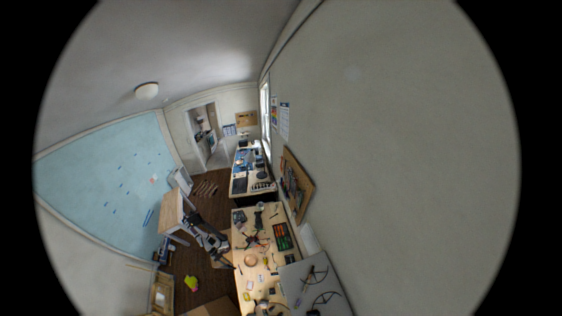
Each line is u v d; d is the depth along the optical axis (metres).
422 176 0.052
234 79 1.429
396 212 0.097
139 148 0.782
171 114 1.531
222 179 2.657
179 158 2.272
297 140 0.546
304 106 0.392
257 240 0.801
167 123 1.602
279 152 1.002
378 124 0.125
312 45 0.182
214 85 1.481
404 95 0.052
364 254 0.153
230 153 2.807
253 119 2.396
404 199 0.084
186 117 1.793
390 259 0.076
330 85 0.213
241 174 1.608
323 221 0.385
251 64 0.859
